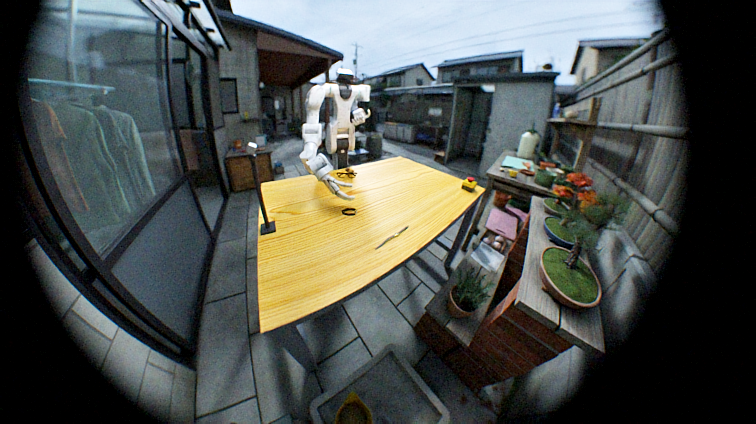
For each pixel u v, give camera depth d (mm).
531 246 360
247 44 2842
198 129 1875
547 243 350
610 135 458
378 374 401
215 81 1732
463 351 359
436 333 478
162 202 593
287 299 290
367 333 609
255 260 1037
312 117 985
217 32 1452
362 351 520
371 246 470
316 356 490
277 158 3612
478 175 2669
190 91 1718
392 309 738
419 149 4676
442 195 768
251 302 718
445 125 4697
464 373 327
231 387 290
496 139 2313
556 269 226
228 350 435
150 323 263
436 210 646
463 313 381
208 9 956
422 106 5150
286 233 511
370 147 3514
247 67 2973
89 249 179
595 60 3659
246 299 732
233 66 2810
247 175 2039
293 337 276
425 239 486
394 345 490
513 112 2019
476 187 826
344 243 483
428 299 773
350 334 606
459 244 897
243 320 603
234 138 3154
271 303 274
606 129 507
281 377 379
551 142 2082
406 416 234
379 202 727
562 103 1707
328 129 1172
